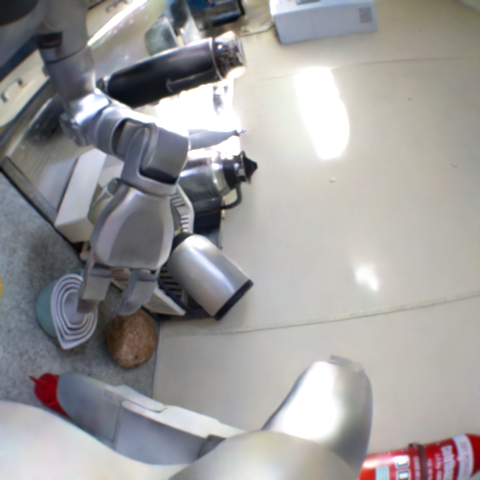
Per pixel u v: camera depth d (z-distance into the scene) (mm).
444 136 958
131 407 114
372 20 1491
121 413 112
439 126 990
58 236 528
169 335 824
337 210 906
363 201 899
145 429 109
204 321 825
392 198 877
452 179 854
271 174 1058
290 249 877
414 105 1086
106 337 617
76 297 474
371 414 118
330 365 152
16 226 432
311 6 1489
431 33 1436
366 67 1320
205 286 719
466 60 1207
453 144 928
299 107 1242
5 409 52
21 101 608
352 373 142
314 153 1063
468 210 783
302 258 851
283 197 987
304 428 98
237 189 935
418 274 733
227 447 76
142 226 325
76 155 604
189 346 795
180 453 106
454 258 724
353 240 838
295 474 61
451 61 1222
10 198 423
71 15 271
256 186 1045
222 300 714
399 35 1475
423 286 712
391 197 880
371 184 926
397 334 671
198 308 760
